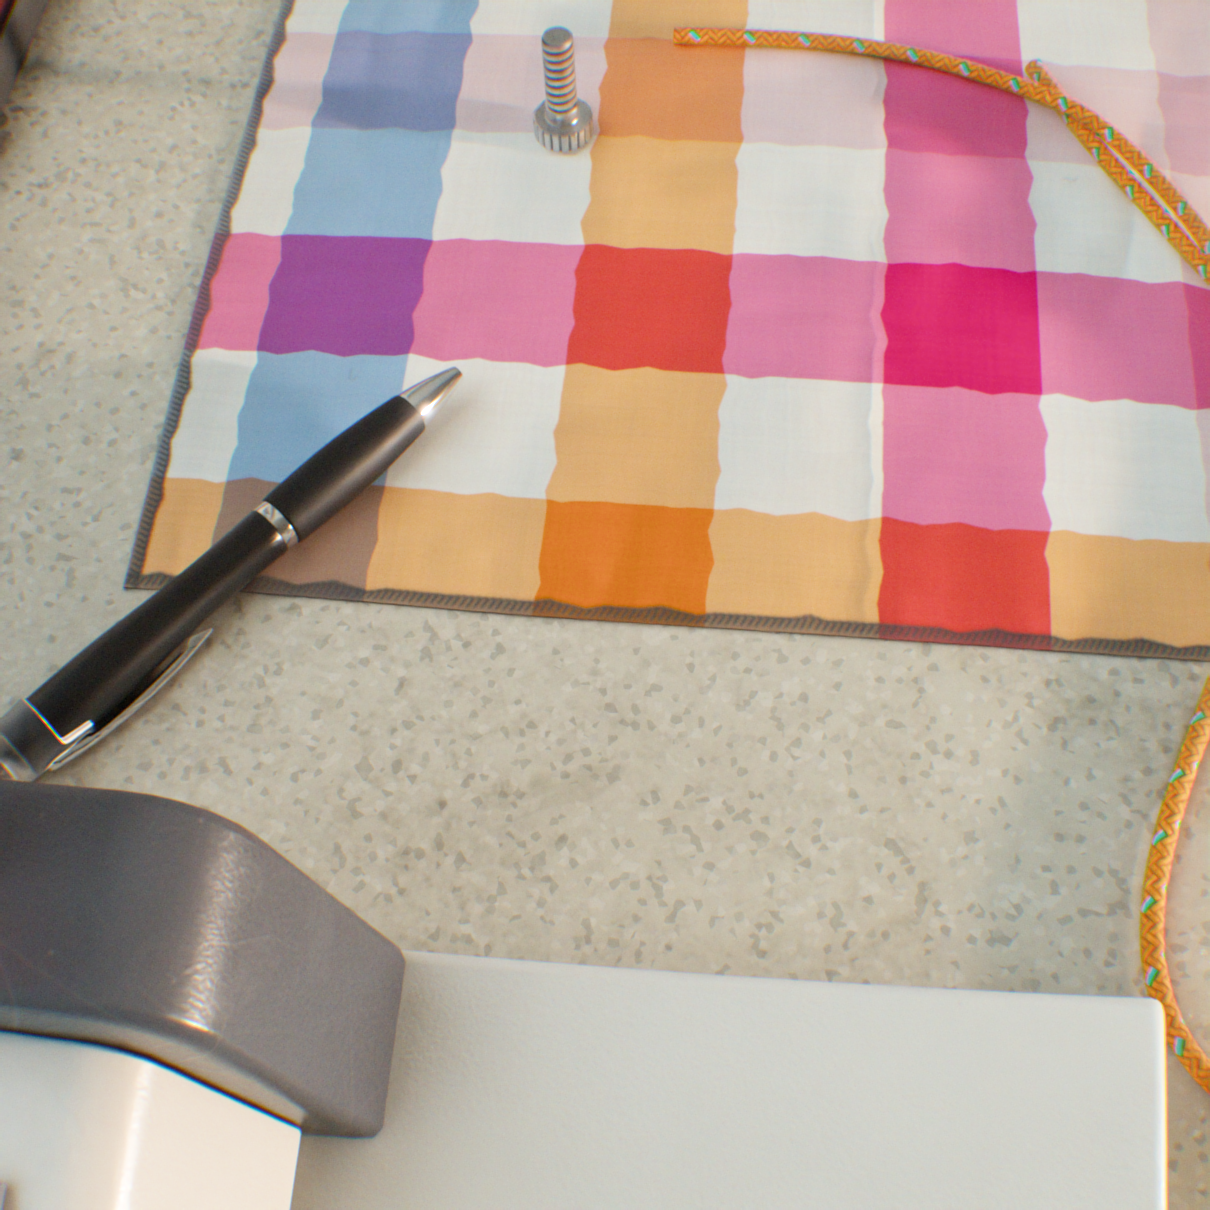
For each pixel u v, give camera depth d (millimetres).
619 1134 293
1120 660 388
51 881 252
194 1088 265
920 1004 301
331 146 470
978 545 402
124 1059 255
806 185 457
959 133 464
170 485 418
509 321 438
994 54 478
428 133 471
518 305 441
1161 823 364
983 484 410
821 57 478
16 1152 246
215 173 468
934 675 388
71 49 496
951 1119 291
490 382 429
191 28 498
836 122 467
